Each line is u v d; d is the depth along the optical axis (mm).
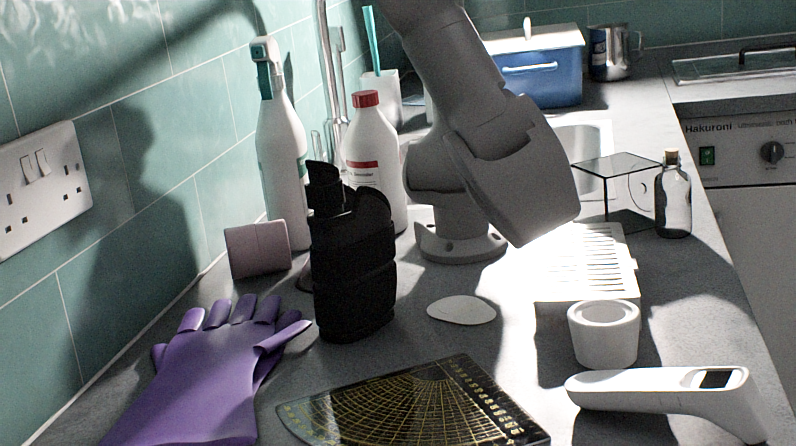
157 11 1043
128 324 945
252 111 1303
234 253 1055
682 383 668
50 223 810
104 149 917
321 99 1629
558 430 698
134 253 962
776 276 1758
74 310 854
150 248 995
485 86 788
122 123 953
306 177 1140
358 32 1908
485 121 782
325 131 1467
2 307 759
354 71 1860
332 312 871
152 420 755
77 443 772
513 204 771
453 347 847
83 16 897
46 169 805
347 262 858
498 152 785
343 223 849
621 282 861
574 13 2246
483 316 898
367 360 844
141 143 989
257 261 1065
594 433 689
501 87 824
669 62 2011
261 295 1028
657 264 977
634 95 1770
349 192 902
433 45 797
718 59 1954
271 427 753
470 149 785
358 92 1143
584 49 2268
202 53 1152
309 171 842
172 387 802
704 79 1784
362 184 1142
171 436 721
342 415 751
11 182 762
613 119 1609
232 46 1246
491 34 1964
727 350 787
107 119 925
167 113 1050
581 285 865
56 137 825
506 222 773
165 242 1029
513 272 1001
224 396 774
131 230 959
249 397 773
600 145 1475
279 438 735
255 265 1067
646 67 2019
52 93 839
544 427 704
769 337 1800
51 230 811
